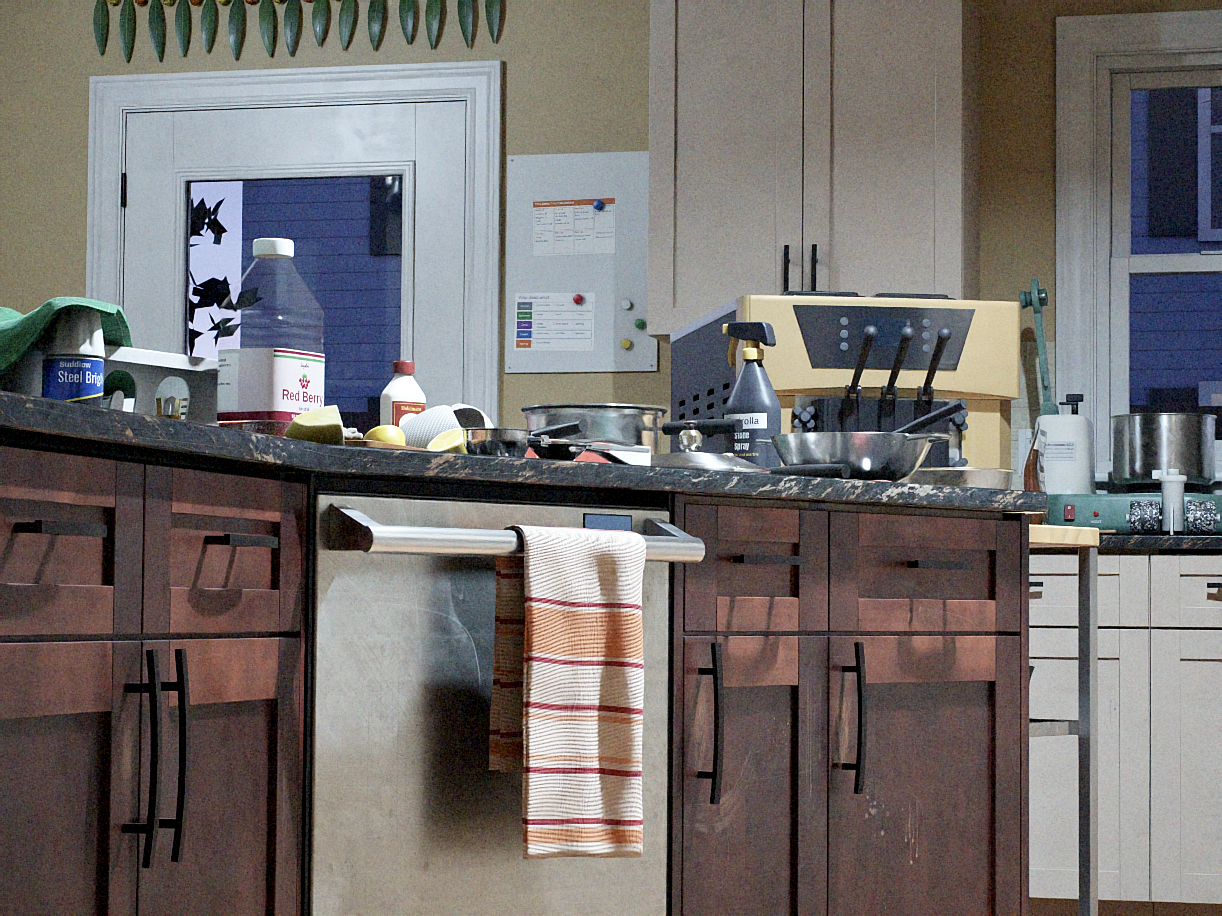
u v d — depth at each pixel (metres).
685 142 7.032
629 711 3.385
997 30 7.182
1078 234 7.092
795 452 4.194
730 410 4.491
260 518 3.008
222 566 2.928
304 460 3.063
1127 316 7.113
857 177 6.922
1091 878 4.562
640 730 3.399
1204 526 6.460
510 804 3.365
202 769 2.875
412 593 3.254
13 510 2.476
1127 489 6.779
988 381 5.574
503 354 7.454
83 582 2.610
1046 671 6.470
